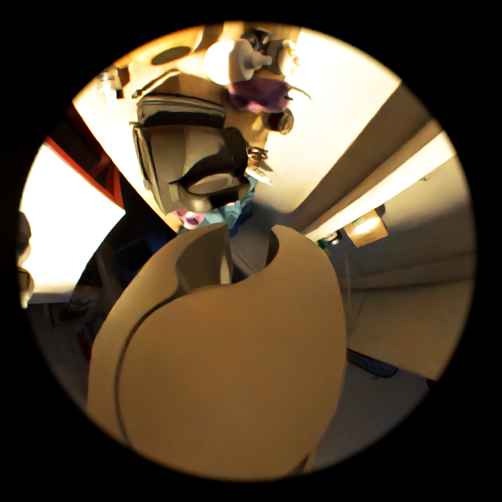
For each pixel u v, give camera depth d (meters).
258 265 0.683
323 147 0.174
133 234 0.869
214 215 0.338
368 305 0.250
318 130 0.145
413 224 0.084
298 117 0.145
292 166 0.290
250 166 0.331
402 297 0.131
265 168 0.373
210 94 0.069
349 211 0.161
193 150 0.074
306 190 0.321
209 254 0.065
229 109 0.115
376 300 0.228
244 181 0.137
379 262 0.226
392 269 0.183
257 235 0.741
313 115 0.119
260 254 0.706
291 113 0.145
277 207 0.495
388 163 0.065
